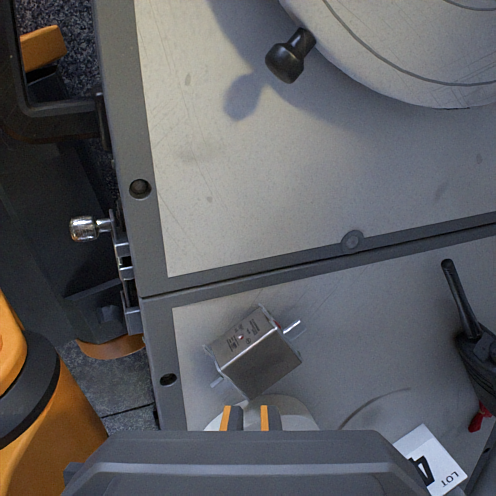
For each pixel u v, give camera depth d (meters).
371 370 0.414
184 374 0.338
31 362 0.360
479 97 0.274
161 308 0.304
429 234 0.360
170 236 0.283
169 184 0.267
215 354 0.322
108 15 0.217
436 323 0.416
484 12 0.248
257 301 0.331
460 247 0.380
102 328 0.776
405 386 0.444
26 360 0.359
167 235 0.282
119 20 0.219
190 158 0.264
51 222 0.723
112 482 0.130
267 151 0.279
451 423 0.514
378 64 0.241
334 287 0.351
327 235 0.325
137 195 0.269
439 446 0.461
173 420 0.355
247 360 0.313
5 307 0.403
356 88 0.281
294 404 0.381
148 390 1.203
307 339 0.367
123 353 0.876
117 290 0.795
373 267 0.356
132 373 1.159
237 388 0.323
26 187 0.685
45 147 0.650
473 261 0.395
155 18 0.225
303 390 0.393
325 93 0.275
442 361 0.448
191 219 0.282
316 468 0.134
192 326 0.320
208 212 0.284
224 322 0.329
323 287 0.347
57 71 0.692
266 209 0.298
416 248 0.362
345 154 0.300
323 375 0.394
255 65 0.253
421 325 0.409
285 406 0.372
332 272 0.343
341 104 0.282
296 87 0.267
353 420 0.440
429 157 0.325
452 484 0.426
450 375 0.465
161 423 0.353
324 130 0.286
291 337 0.336
